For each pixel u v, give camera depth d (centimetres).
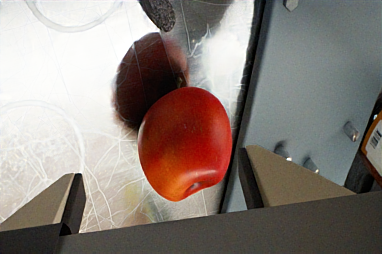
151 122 27.2
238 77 32.0
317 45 31.9
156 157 26.9
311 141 40.0
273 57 30.6
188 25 27.1
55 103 26.3
